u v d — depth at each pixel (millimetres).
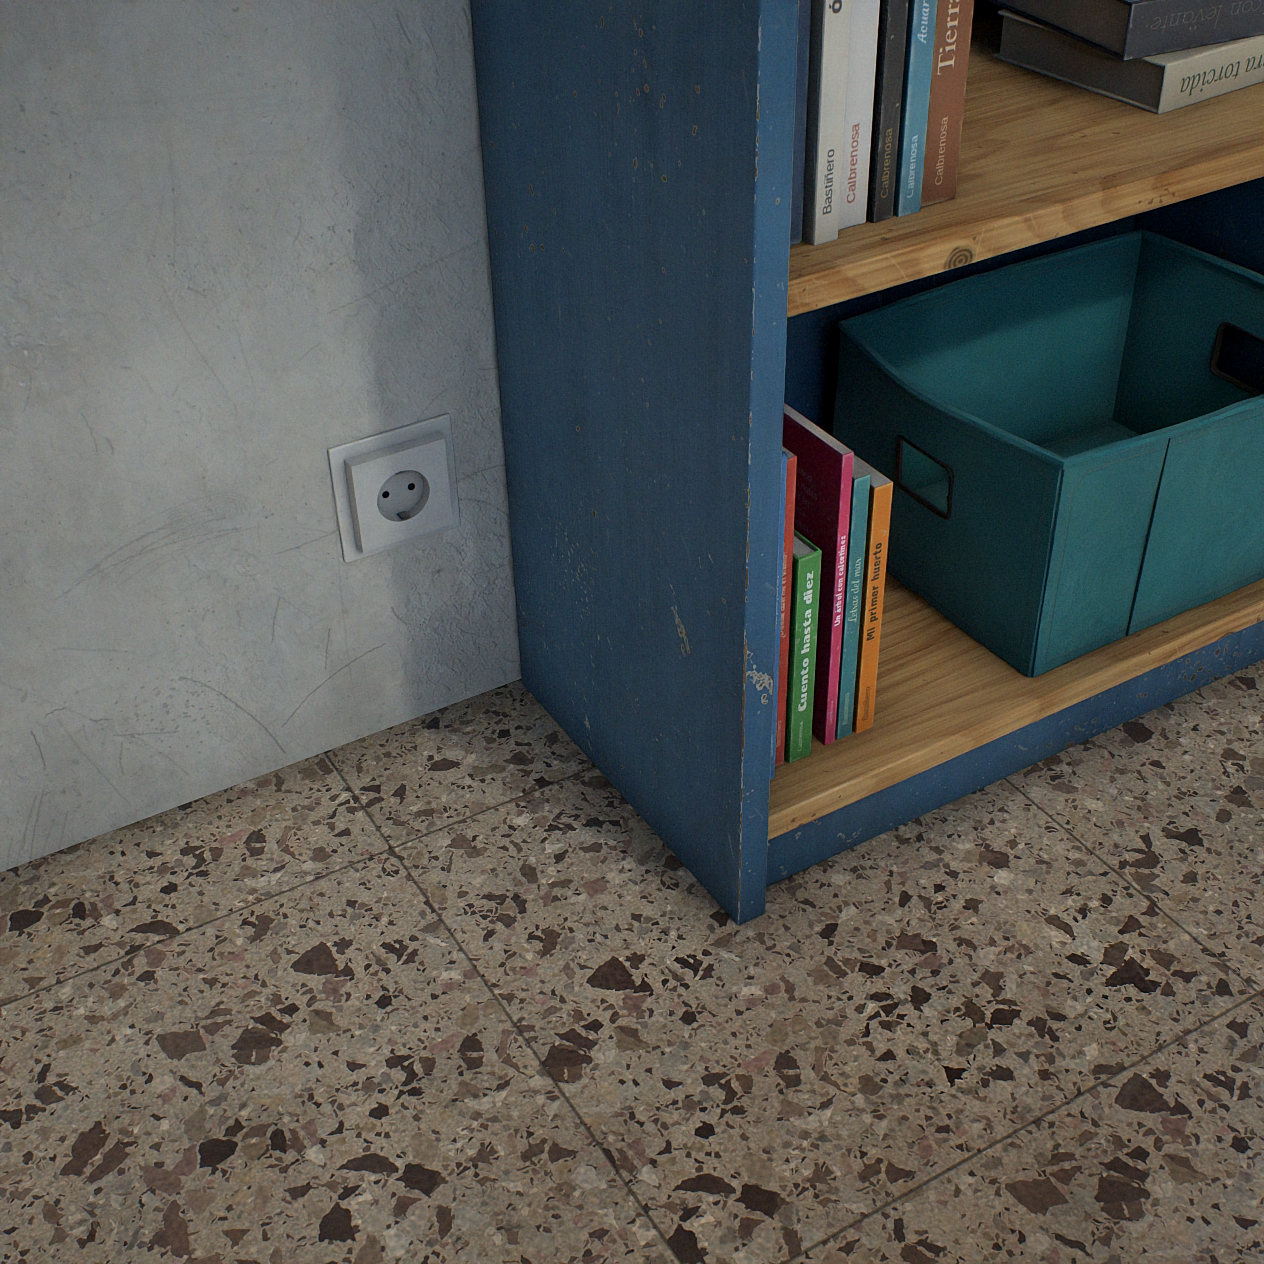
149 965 1070
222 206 984
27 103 899
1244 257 1289
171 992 1052
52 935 1093
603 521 1064
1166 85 1005
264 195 994
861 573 1036
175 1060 1008
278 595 1144
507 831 1162
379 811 1182
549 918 1095
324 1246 904
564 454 1083
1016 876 1116
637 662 1089
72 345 979
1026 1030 1012
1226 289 1292
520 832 1161
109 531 1053
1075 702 1163
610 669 1132
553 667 1223
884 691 1149
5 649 1057
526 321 1068
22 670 1071
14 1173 946
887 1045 1005
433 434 1136
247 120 965
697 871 1114
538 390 1086
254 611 1140
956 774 1161
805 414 1294
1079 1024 1015
